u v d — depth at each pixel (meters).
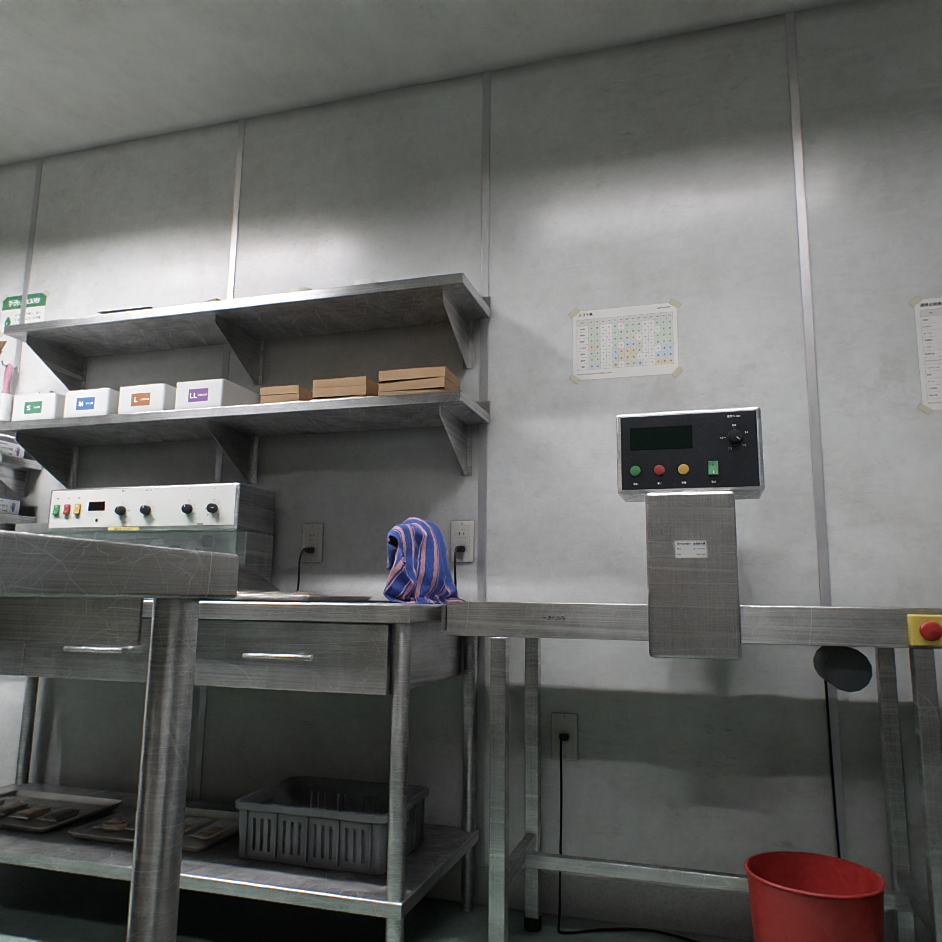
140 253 2.803
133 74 2.536
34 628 0.682
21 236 2.991
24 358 2.885
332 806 2.062
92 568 0.533
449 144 2.497
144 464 2.647
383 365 2.438
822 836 1.878
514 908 2.056
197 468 2.581
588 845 2.031
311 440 2.470
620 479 1.672
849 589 1.948
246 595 1.850
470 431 2.313
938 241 2.018
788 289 2.110
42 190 2.998
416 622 1.671
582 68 2.401
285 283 2.597
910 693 1.872
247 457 2.485
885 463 1.970
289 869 1.758
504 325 2.339
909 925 1.691
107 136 2.880
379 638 1.671
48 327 2.503
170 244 2.769
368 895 1.611
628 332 2.222
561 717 2.098
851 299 2.058
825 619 1.551
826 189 2.124
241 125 2.758
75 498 2.377
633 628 1.657
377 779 2.227
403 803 1.612
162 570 0.602
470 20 2.280
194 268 2.720
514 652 2.170
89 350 2.717
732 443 1.614
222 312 2.337
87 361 2.793
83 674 1.880
